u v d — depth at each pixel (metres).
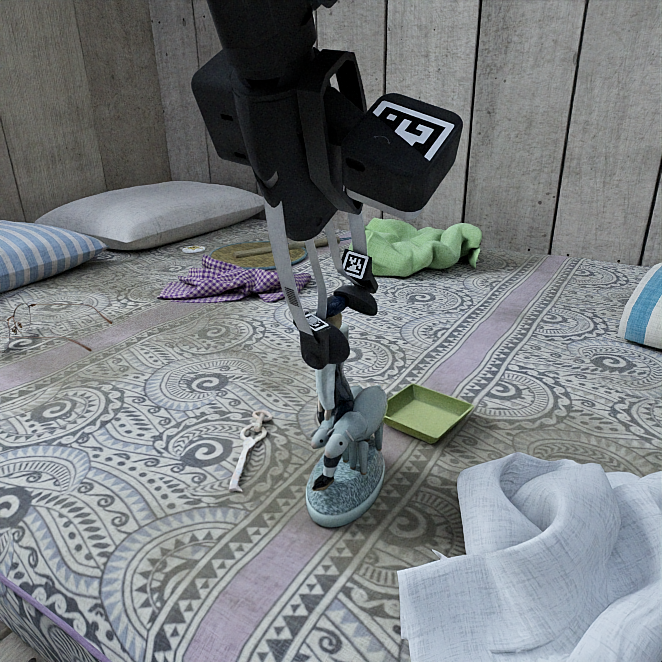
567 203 1.284
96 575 0.445
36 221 1.454
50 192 1.627
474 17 1.257
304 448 0.591
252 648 0.380
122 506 0.511
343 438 0.453
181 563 0.450
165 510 0.505
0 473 0.563
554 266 1.182
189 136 1.866
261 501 0.515
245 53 0.245
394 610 0.402
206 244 1.432
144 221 1.326
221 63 0.285
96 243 1.234
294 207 0.308
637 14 1.093
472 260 1.151
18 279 1.096
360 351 0.817
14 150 1.517
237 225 1.633
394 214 0.276
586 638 0.325
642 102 1.138
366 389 0.497
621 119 1.168
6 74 1.460
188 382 0.737
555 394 0.680
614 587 0.388
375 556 0.449
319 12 1.454
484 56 1.276
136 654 0.399
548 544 0.349
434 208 1.472
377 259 1.098
